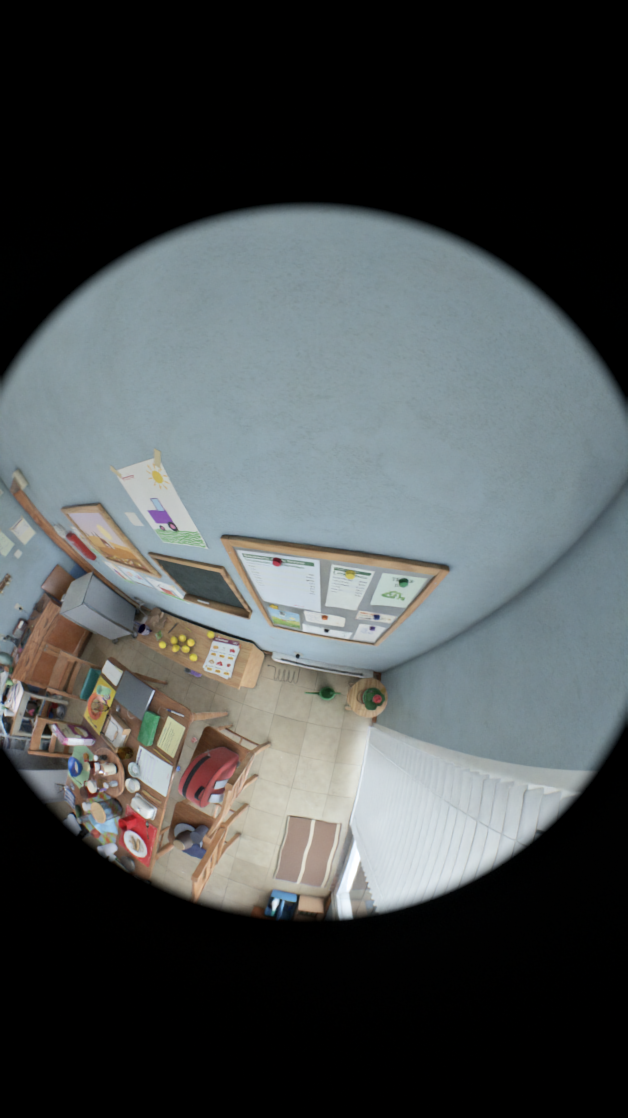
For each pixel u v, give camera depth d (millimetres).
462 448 190
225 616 1051
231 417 228
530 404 107
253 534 426
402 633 701
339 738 1251
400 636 731
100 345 105
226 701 1456
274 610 740
